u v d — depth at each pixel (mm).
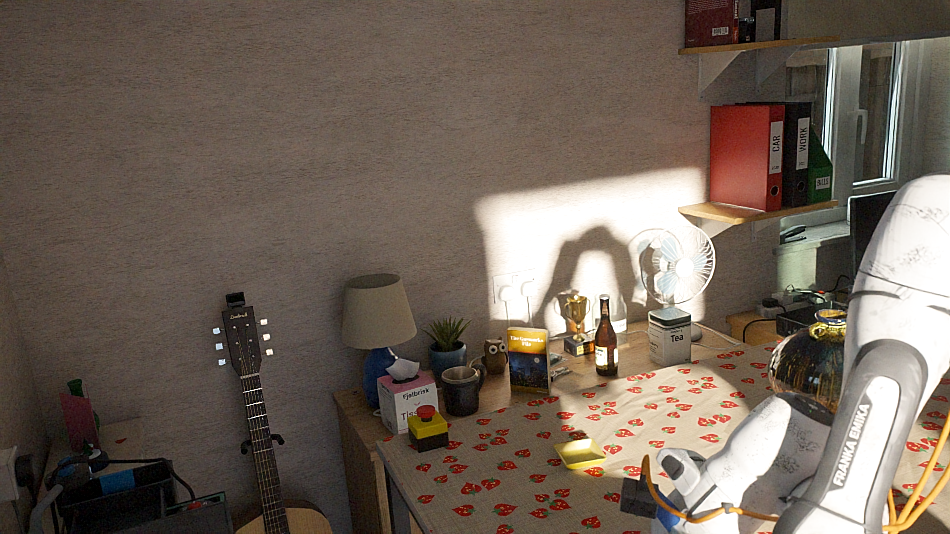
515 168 2239
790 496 753
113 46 1768
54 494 1106
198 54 1841
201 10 1823
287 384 2106
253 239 1985
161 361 1961
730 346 2249
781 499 826
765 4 2307
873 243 769
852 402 720
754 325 2569
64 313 1848
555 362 2228
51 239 1803
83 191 1807
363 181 2067
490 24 2114
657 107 2388
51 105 1745
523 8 2142
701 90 2432
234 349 1898
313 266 2063
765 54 2466
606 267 2443
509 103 2187
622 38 2286
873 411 712
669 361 2131
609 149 2352
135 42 1784
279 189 1984
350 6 1955
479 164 2191
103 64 1768
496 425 1667
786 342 1545
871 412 712
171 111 1844
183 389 1998
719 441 1530
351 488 2158
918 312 724
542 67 2203
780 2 2253
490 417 1706
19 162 1745
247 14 1864
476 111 2152
